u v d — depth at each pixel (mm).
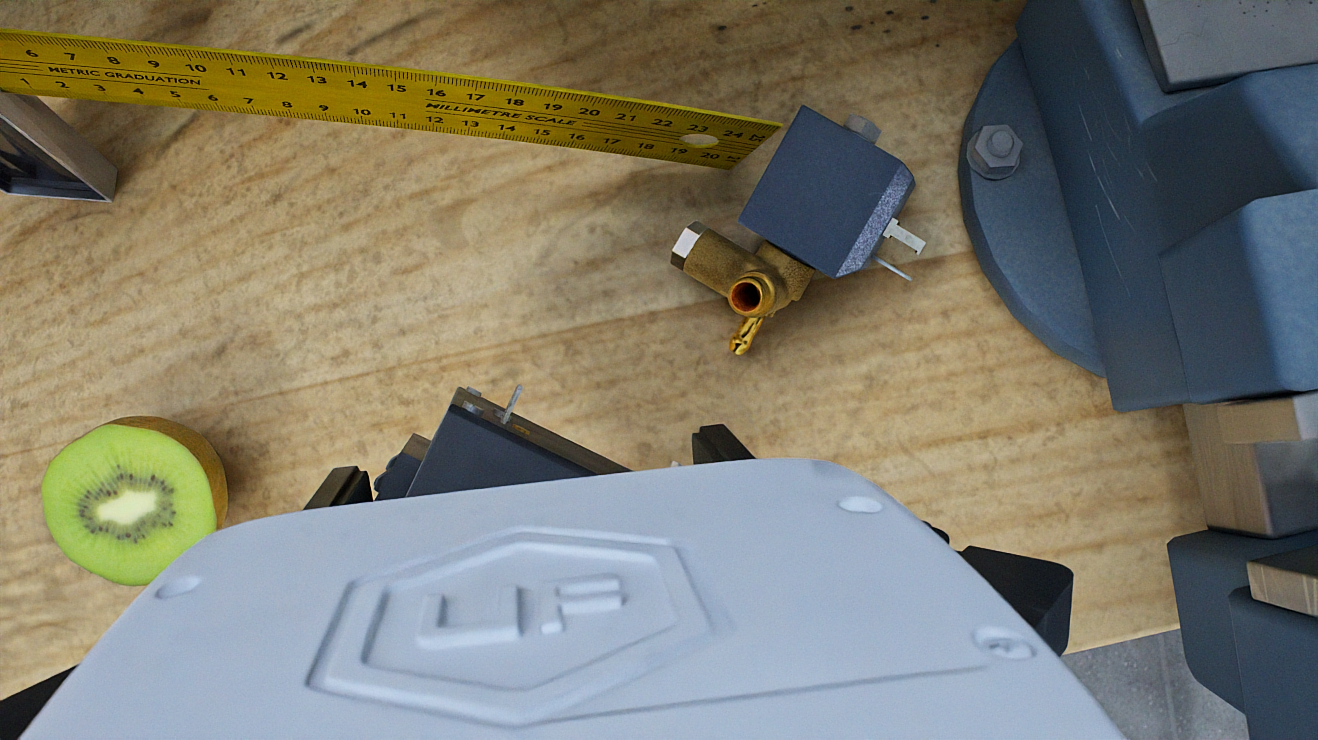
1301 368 116
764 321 255
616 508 105
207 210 280
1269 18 169
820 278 254
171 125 285
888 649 69
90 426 279
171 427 241
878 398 249
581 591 84
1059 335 230
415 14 276
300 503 267
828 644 70
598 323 260
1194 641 195
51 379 282
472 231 267
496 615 80
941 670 66
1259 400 124
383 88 202
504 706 62
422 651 74
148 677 71
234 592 88
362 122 225
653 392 257
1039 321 232
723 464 121
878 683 64
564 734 59
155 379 277
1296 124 126
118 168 286
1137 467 239
